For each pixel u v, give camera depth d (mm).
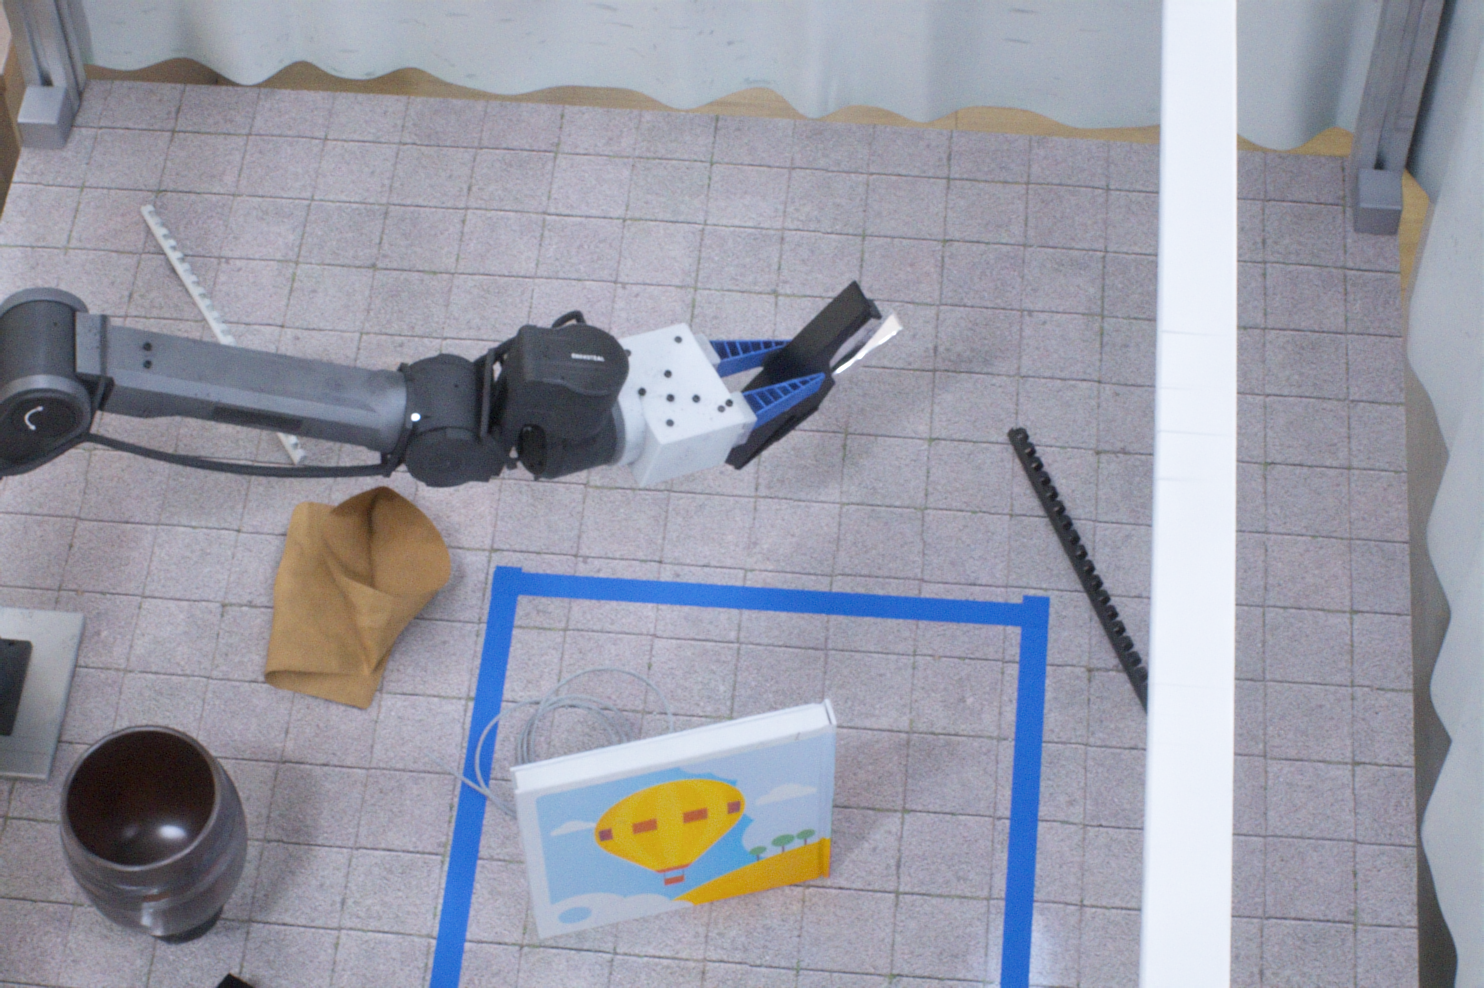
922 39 2560
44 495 2442
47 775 2295
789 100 2653
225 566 2404
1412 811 2279
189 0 2621
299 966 2218
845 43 2589
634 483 2444
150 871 2084
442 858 2265
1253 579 2391
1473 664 2223
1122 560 2401
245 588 2393
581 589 2390
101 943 2228
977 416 2476
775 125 2642
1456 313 2382
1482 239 2290
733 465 2323
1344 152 3655
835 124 2642
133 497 2440
